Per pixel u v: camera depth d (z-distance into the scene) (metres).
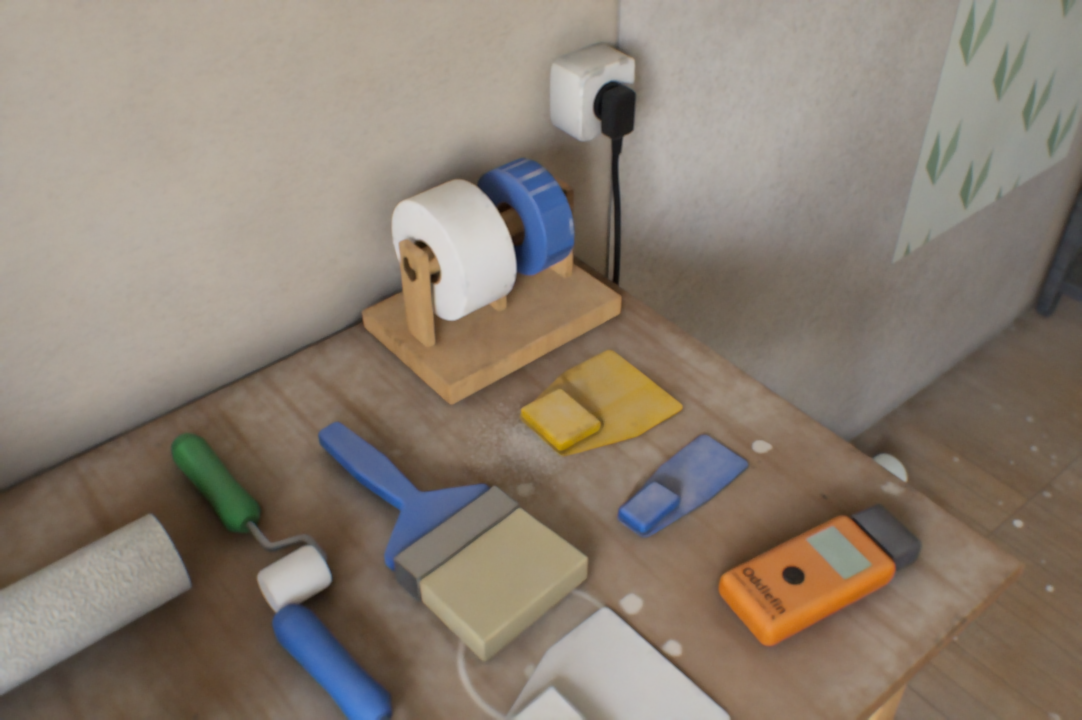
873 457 1.974
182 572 0.736
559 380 0.938
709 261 1.359
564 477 0.854
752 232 1.391
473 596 0.734
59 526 0.816
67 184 0.760
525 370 0.951
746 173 1.310
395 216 0.917
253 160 0.849
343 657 0.698
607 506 0.831
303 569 0.745
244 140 0.834
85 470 0.860
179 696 0.706
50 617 0.691
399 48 0.885
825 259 1.562
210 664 0.724
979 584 0.774
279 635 0.717
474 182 1.021
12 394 0.817
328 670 0.691
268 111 0.835
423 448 0.878
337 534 0.810
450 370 0.918
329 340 0.983
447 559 0.759
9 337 0.791
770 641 0.725
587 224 1.166
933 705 1.590
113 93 0.747
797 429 0.895
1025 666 1.639
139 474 0.856
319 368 0.953
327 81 0.856
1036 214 2.027
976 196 1.799
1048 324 2.267
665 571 0.783
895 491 0.842
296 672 0.720
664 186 1.215
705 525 0.816
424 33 0.894
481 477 0.854
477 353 0.935
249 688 0.710
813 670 0.721
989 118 1.676
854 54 1.330
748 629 0.745
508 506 0.794
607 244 1.208
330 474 0.856
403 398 0.924
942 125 1.584
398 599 0.765
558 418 0.885
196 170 0.821
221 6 0.766
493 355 0.933
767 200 1.374
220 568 0.786
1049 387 2.118
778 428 0.896
